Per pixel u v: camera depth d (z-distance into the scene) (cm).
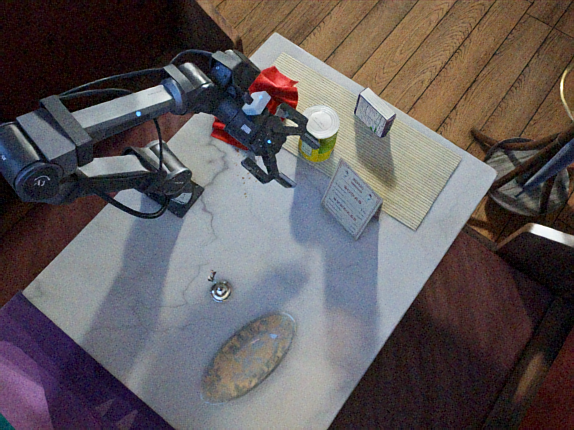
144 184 82.1
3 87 102.5
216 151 103.6
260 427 84.6
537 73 202.5
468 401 112.3
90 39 114.5
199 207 99.1
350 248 96.3
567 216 179.9
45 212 127.5
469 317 119.1
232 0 214.4
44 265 122.5
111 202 72.2
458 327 118.2
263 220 98.2
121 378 87.2
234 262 95.0
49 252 123.7
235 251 95.8
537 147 156.7
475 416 111.1
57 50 108.5
